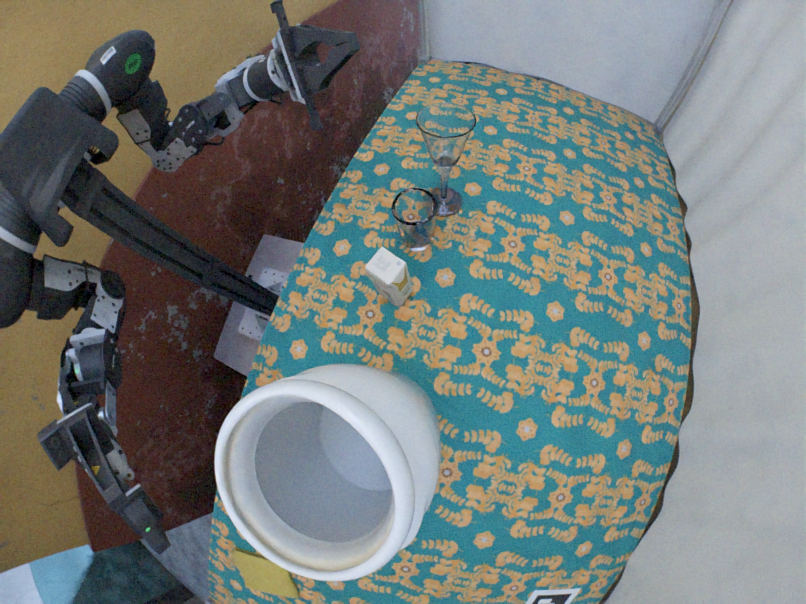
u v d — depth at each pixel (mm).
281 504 185
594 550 245
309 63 219
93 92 85
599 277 386
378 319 391
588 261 396
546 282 390
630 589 162
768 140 114
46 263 110
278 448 234
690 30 181
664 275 377
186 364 670
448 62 609
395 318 389
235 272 484
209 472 790
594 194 437
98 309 200
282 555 117
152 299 516
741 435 147
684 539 146
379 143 505
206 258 401
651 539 211
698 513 156
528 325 372
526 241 414
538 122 506
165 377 586
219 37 400
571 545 257
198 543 815
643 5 214
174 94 385
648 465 281
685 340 336
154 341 538
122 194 208
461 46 562
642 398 319
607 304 371
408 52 1478
